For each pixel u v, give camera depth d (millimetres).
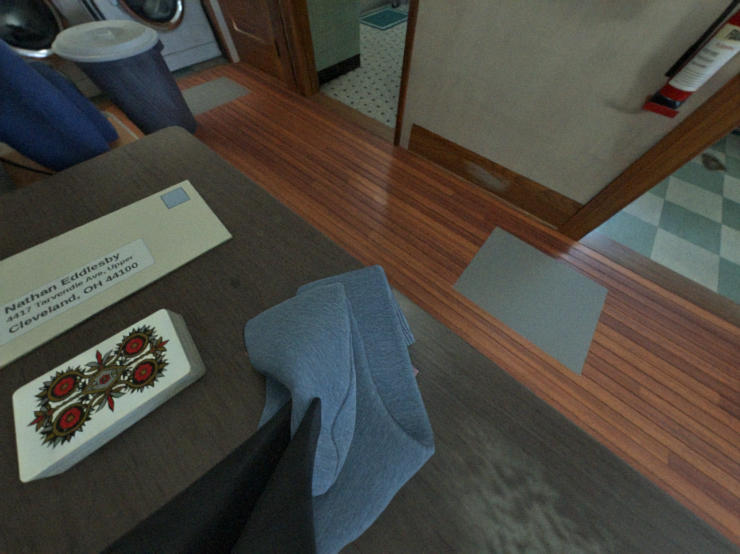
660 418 863
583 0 755
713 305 1100
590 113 916
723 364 970
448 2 966
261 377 165
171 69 1960
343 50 1971
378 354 161
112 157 271
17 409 137
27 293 184
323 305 145
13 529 124
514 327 1009
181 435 147
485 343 971
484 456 148
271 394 152
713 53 622
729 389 923
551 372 926
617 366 948
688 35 680
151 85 1261
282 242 222
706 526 137
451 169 1463
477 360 177
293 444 74
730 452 820
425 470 143
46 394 141
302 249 219
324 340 125
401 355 163
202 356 170
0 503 129
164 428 148
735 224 1379
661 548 131
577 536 132
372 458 125
